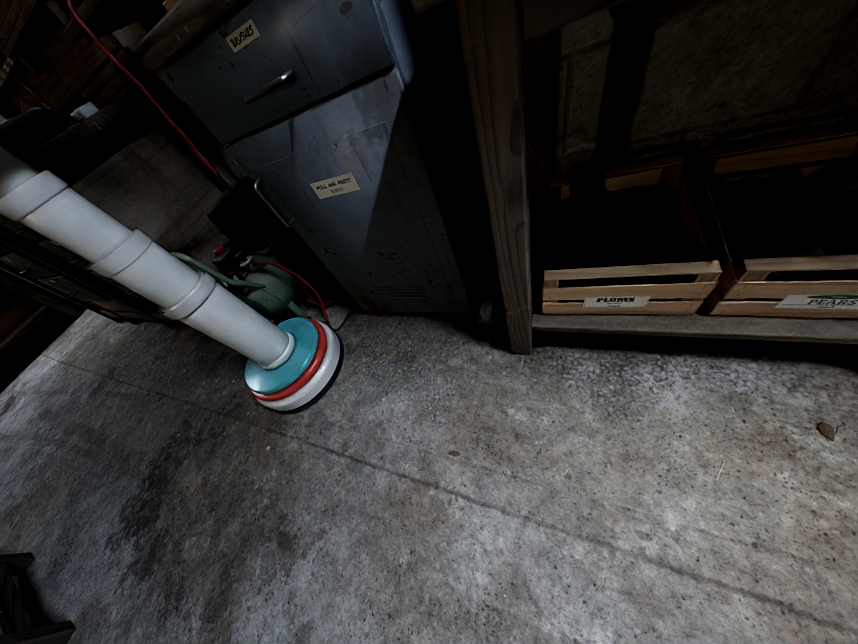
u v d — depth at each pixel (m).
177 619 0.789
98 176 0.977
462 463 0.734
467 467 0.725
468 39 0.286
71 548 1.092
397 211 0.648
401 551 0.678
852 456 0.501
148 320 2.064
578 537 0.575
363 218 0.697
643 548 0.534
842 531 0.462
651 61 0.658
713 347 0.668
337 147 0.553
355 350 1.105
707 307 0.581
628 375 0.702
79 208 0.554
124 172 1.035
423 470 0.761
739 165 0.648
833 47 0.572
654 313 0.607
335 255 0.863
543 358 0.807
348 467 0.847
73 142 0.863
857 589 0.429
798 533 0.477
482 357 0.881
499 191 0.416
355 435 0.898
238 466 1.006
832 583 0.439
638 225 0.668
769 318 0.534
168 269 0.678
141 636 0.801
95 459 1.357
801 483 0.505
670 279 0.566
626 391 0.685
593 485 0.612
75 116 1.085
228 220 1.012
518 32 0.274
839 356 0.578
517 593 0.564
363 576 0.679
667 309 0.587
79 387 1.875
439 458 0.763
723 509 0.523
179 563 0.882
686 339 0.698
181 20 0.431
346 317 1.222
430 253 0.738
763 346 0.633
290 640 0.663
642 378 0.688
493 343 0.894
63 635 0.867
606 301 0.614
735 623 0.452
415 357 0.978
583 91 0.736
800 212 0.562
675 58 0.644
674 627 0.472
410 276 0.848
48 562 1.097
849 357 0.572
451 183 0.663
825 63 0.592
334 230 0.766
